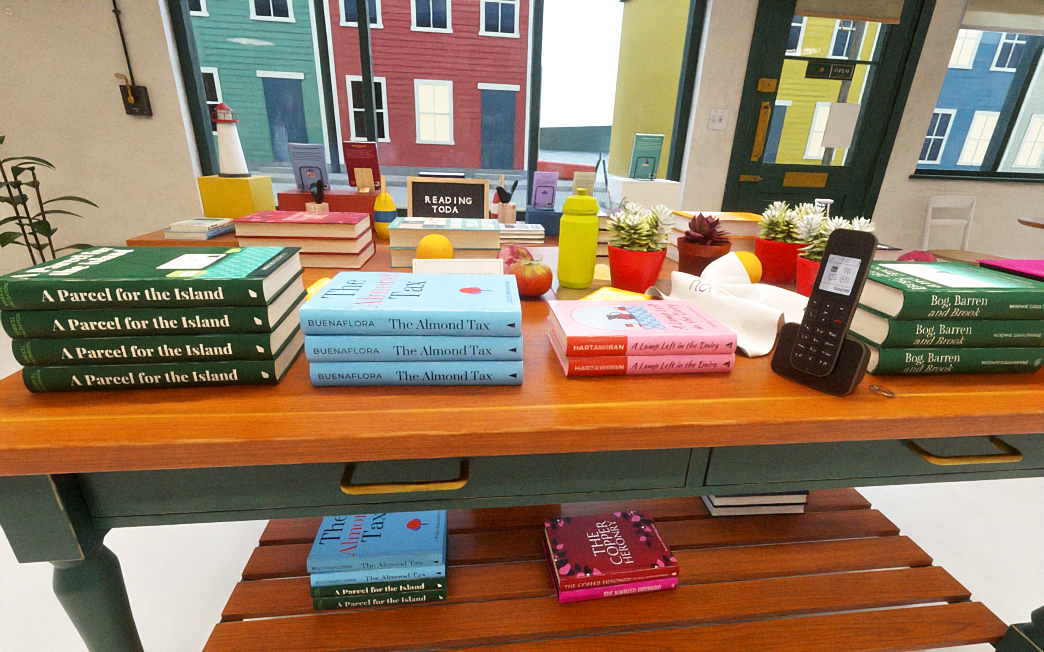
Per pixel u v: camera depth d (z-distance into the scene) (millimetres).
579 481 587
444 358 541
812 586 988
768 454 607
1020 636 866
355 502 559
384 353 529
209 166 2779
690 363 601
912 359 617
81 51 2442
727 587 978
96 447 431
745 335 712
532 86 2827
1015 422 556
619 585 939
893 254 1162
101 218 2736
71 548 510
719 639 873
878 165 3157
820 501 1231
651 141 2653
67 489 497
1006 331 616
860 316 648
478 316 525
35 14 2366
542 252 1254
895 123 3067
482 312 525
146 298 484
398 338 528
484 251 1067
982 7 2868
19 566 1192
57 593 536
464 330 529
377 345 526
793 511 1185
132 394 512
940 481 666
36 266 506
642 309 674
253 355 523
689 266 943
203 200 2433
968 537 1408
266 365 530
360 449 465
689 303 708
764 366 641
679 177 3130
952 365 627
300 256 1011
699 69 2855
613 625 892
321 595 878
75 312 481
